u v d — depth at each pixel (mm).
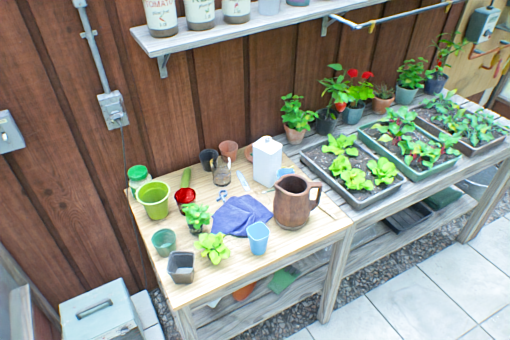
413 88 1763
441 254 2078
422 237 2174
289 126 1544
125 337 1506
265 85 1504
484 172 2297
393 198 1347
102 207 1488
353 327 1788
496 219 2252
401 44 1742
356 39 1588
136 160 1429
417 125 1670
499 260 2034
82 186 1383
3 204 1276
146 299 1740
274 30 1367
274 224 1278
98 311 1388
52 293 1649
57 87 1137
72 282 1667
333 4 1200
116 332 1361
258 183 1437
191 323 1173
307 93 1645
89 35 1059
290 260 1236
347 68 1669
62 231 1466
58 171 1299
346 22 1131
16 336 1330
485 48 2062
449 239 2156
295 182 1231
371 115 1760
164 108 1348
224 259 1178
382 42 1674
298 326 1805
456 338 1730
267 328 1807
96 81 1172
